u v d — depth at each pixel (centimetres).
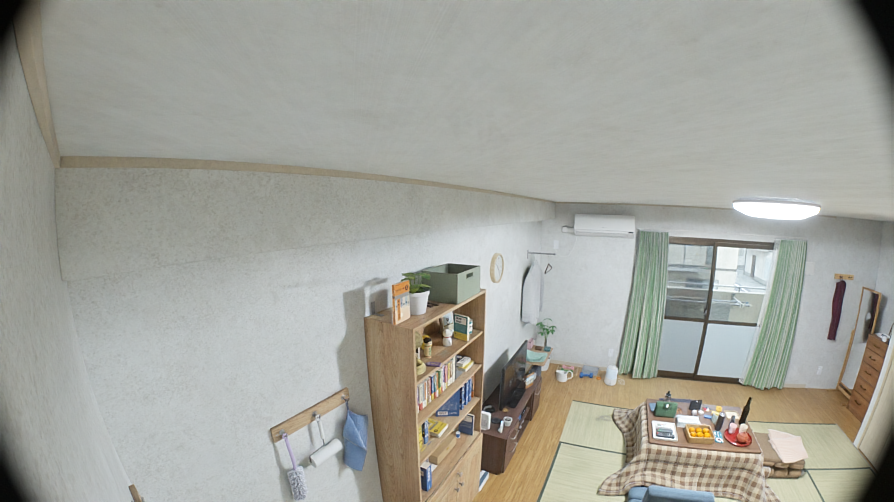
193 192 62.4
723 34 15.5
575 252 432.0
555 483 228.5
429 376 163.6
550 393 378.5
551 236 447.0
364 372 148.2
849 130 22.3
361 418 135.7
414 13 18.8
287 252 109.4
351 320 139.8
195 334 79.5
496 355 315.4
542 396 373.1
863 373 180.6
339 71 27.9
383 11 18.4
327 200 100.0
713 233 333.0
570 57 24.4
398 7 18.0
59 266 36.5
